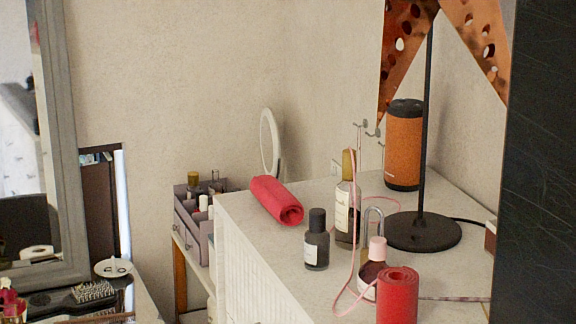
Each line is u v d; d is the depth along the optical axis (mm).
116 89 2564
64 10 2446
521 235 1196
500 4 1705
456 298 1501
